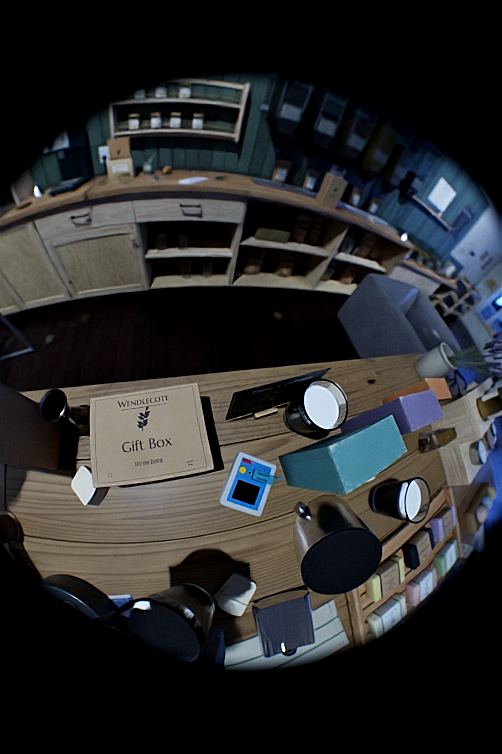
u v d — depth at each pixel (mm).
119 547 204
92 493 211
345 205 1291
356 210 1312
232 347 1428
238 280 1630
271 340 1532
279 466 318
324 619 182
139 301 1468
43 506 194
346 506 261
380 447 197
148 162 789
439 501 304
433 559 229
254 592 207
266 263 1797
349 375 444
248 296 1725
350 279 1933
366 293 1091
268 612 173
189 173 946
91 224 818
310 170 1063
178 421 259
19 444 159
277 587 216
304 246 1454
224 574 217
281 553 247
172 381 352
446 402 493
